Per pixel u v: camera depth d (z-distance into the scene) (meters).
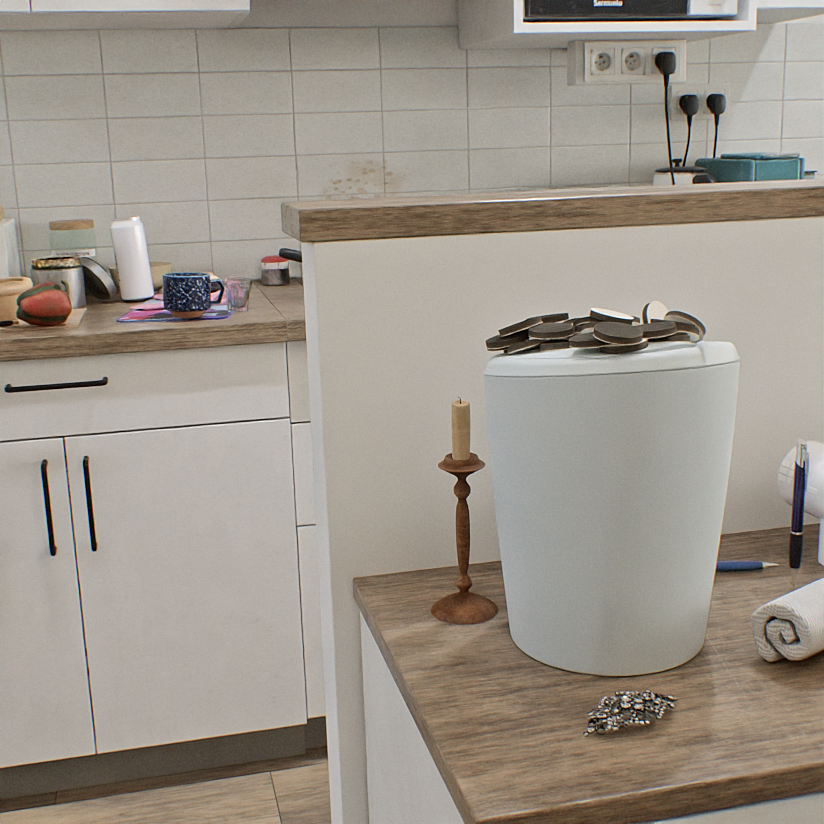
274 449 2.066
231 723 2.166
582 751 0.766
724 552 1.117
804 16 2.586
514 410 0.843
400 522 1.087
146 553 2.053
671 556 0.841
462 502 0.972
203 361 2.000
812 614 0.856
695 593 0.869
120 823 2.074
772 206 1.102
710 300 1.111
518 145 2.653
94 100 2.418
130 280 2.270
